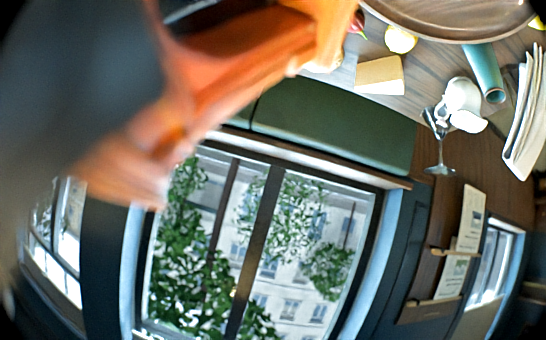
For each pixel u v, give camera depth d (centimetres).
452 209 75.9
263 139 73.1
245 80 6.2
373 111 67.6
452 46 19.2
